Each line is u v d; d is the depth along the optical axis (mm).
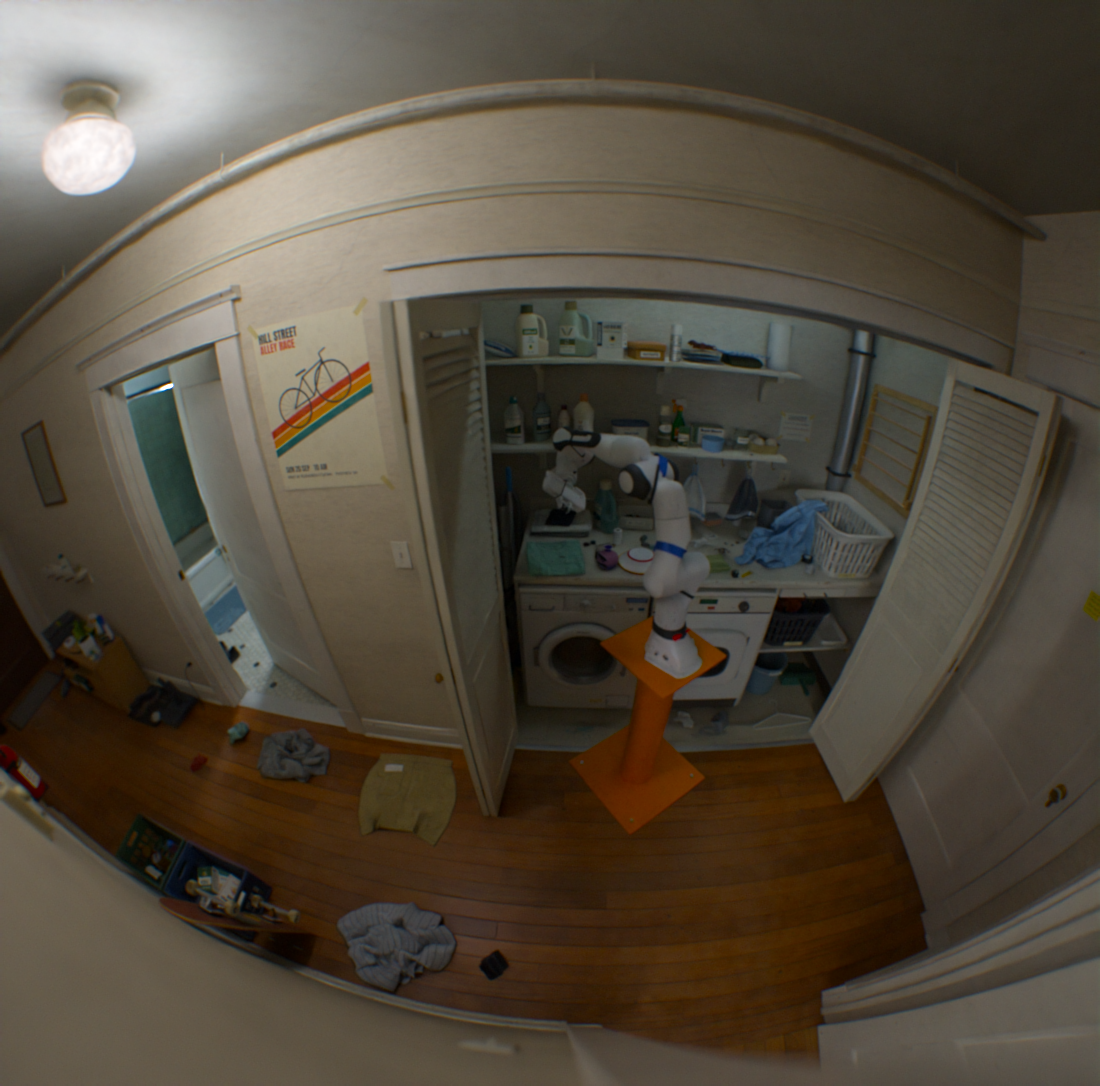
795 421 2081
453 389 1060
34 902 76
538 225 956
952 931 825
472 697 1361
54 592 2017
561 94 734
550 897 1453
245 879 1183
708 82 641
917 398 1446
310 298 1068
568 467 1638
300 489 1423
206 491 1880
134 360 1119
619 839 1676
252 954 845
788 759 1952
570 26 458
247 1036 101
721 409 2098
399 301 731
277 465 1376
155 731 1952
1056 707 735
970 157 485
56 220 481
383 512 1453
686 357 1977
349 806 1777
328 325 1114
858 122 606
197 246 932
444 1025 584
